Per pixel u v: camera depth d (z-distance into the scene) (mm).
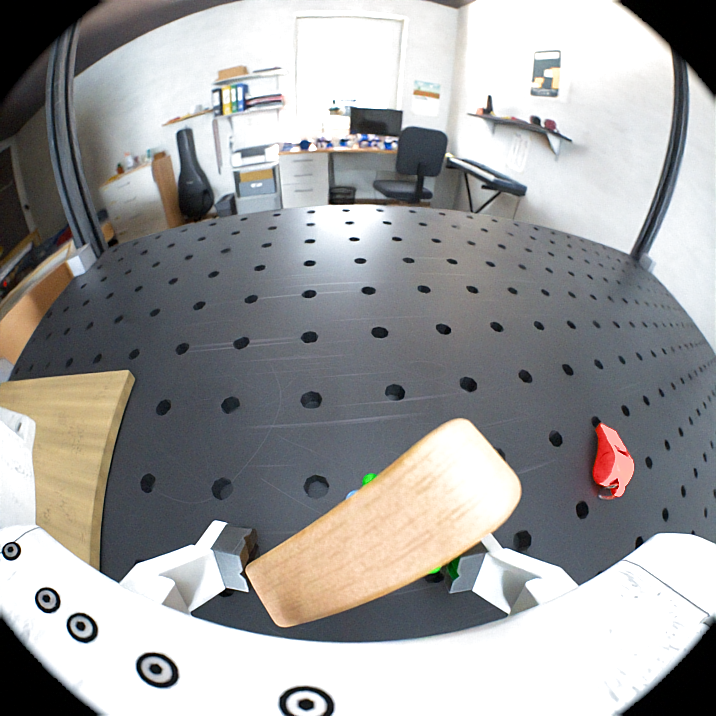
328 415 153
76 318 203
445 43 1372
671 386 172
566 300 249
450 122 2102
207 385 161
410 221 344
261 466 130
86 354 170
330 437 144
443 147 1539
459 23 1091
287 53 1411
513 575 52
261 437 141
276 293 224
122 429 132
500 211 1791
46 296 721
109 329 192
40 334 185
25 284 762
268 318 203
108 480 109
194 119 1744
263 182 2200
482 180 1422
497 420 153
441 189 2589
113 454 120
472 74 1420
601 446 127
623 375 180
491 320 214
